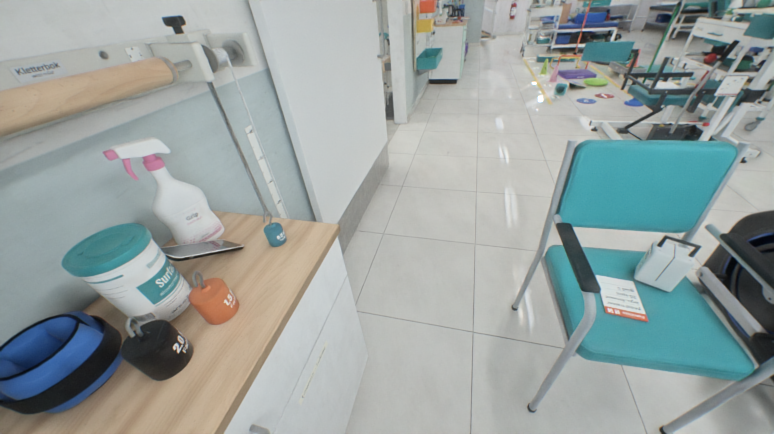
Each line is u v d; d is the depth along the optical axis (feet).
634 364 2.466
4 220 1.523
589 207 3.051
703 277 3.902
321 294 2.271
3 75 1.432
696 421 3.305
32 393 1.239
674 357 2.383
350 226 5.931
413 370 3.944
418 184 7.731
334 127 4.779
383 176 8.041
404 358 4.081
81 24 1.744
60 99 1.374
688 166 2.672
